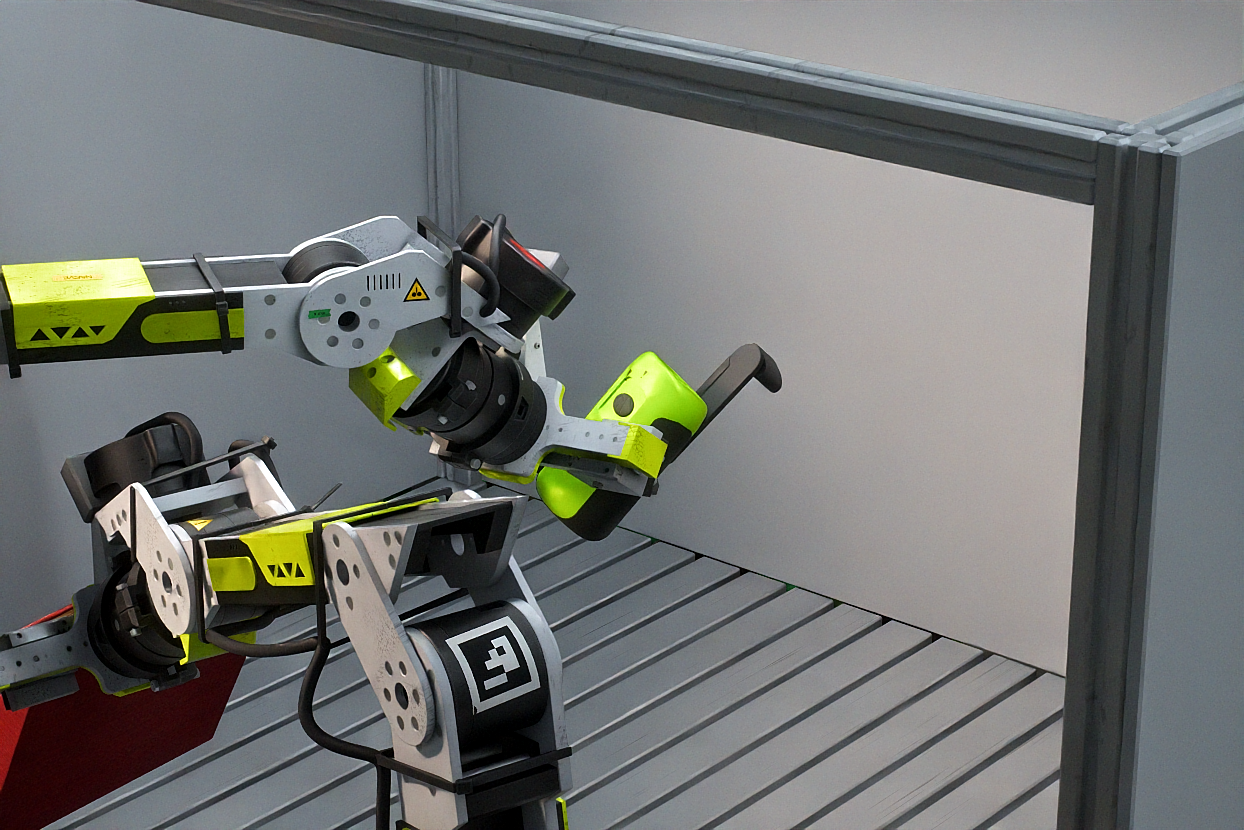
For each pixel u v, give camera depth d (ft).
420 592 7.316
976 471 6.827
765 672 6.862
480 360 5.039
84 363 6.921
